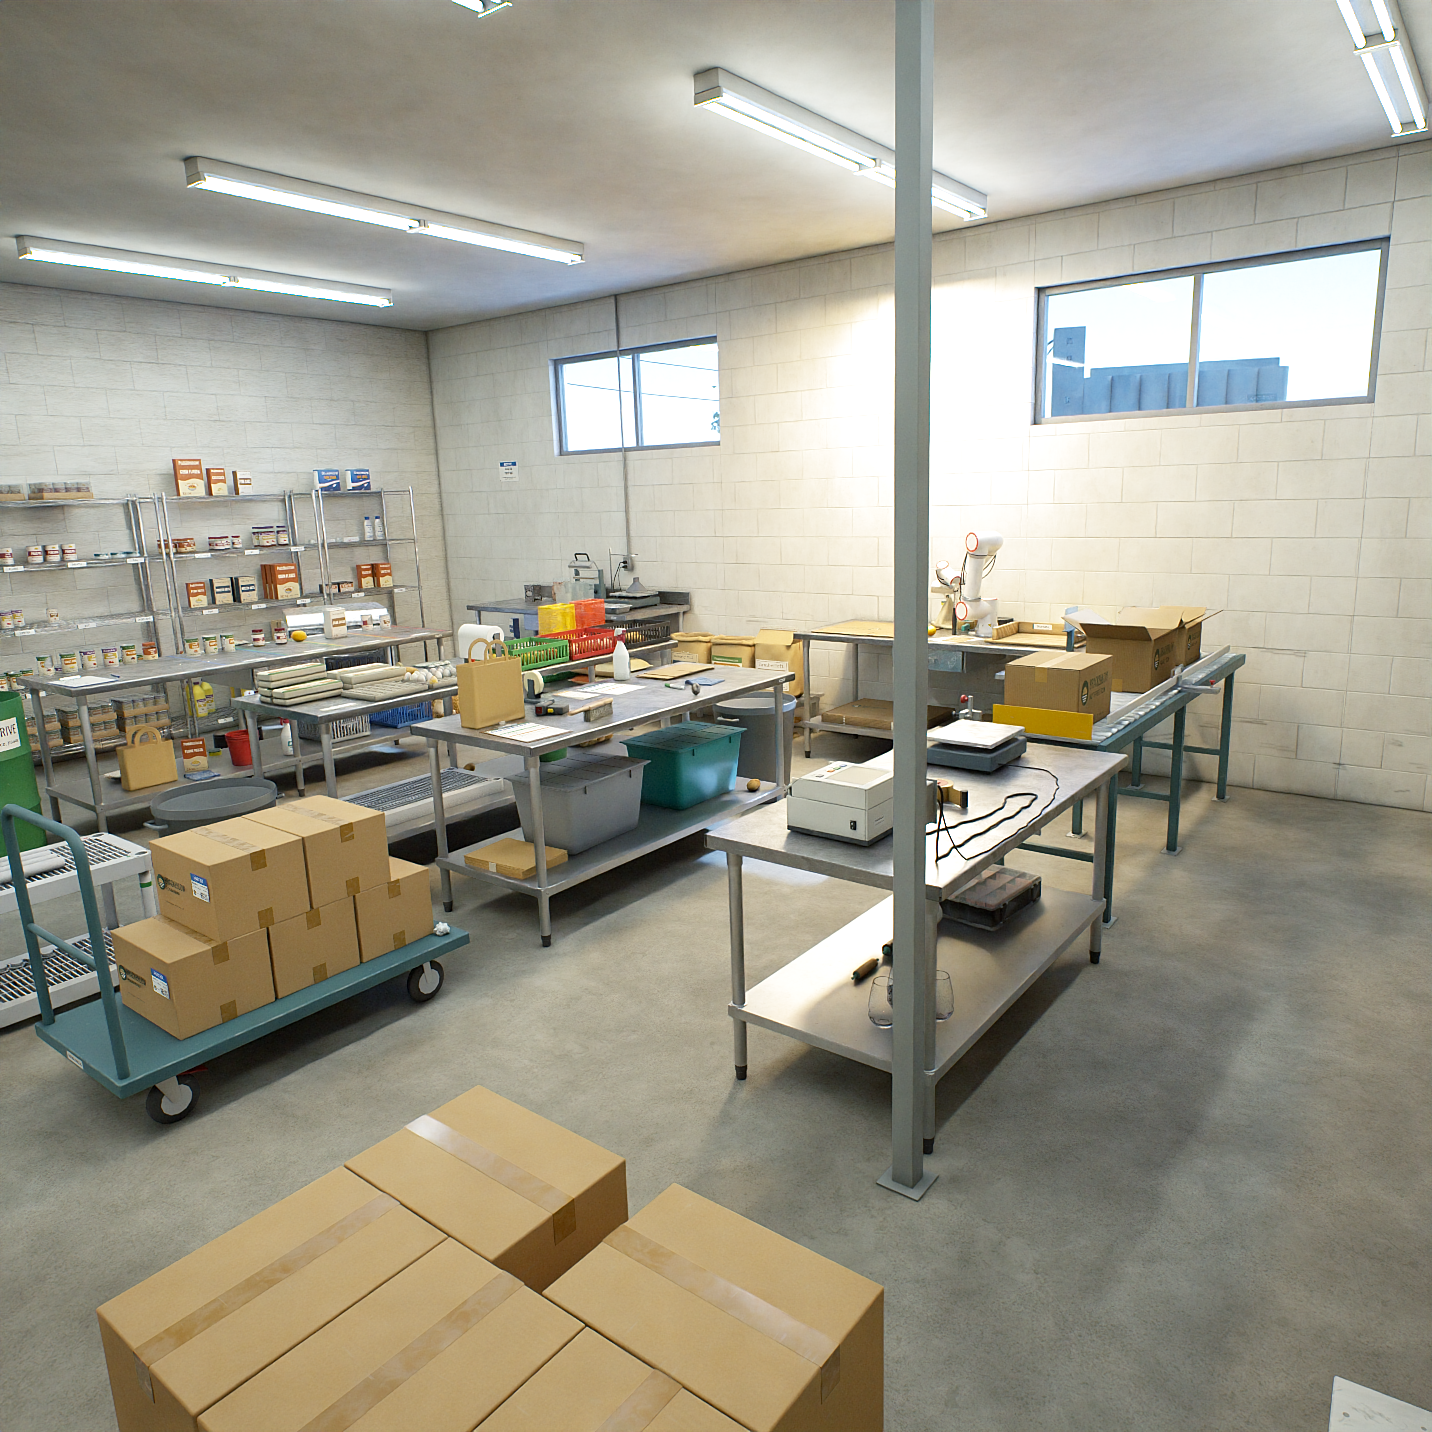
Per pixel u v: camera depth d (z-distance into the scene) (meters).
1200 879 4.630
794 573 7.574
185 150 4.487
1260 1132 2.847
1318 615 5.562
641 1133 2.935
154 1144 2.960
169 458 7.891
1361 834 5.129
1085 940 4.060
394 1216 1.693
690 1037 3.440
